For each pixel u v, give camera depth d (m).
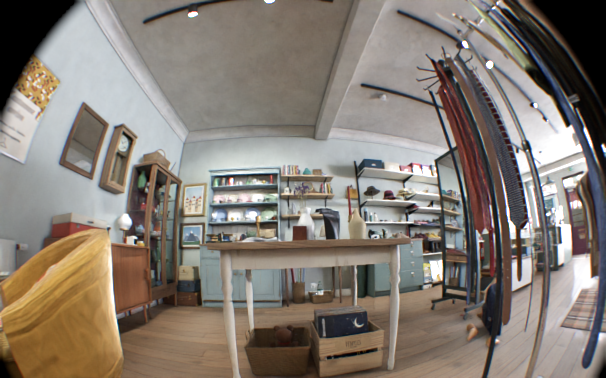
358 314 1.148
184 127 2.763
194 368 0.918
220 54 1.540
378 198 3.343
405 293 2.831
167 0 0.643
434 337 1.184
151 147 2.082
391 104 2.505
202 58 1.530
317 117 2.956
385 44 1.446
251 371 0.973
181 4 0.756
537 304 1.022
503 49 0.256
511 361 0.560
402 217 3.365
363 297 2.881
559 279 1.308
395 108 2.586
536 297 1.178
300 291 2.727
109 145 1.275
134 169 1.748
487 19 0.166
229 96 2.288
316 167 3.269
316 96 2.448
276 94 2.372
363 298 2.812
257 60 1.731
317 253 0.926
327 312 1.187
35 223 0.519
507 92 1.456
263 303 2.508
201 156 3.063
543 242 0.307
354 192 3.214
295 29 1.338
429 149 3.588
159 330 1.392
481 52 1.070
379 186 3.371
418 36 1.221
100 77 0.829
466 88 0.454
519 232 0.481
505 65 1.043
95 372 0.234
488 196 0.463
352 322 1.127
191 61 1.525
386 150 3.479
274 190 3.114
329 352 0.936
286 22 1.242
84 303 0.269
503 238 0.416
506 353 0.649
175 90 1.911
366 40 1.306
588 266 1.044
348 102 2.561
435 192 3.528
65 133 0.678
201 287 2.419
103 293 0.361
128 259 1.340
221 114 2.657
